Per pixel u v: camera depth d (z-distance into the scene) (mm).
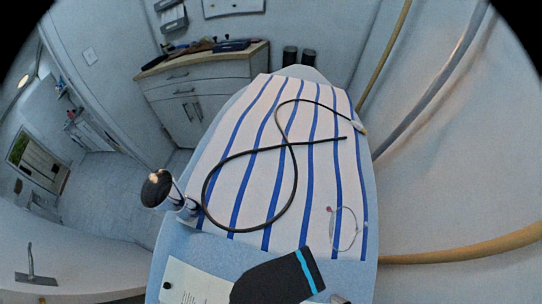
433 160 203
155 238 970
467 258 72
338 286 162
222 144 237
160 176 133
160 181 137
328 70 706
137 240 944
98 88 287
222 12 367
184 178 211
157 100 697
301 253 171
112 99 434
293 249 178
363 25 327
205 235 181
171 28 381
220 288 156
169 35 451
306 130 258
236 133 248
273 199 203
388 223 352
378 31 281
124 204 1055
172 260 164
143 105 723
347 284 162
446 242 146
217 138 242
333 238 185
